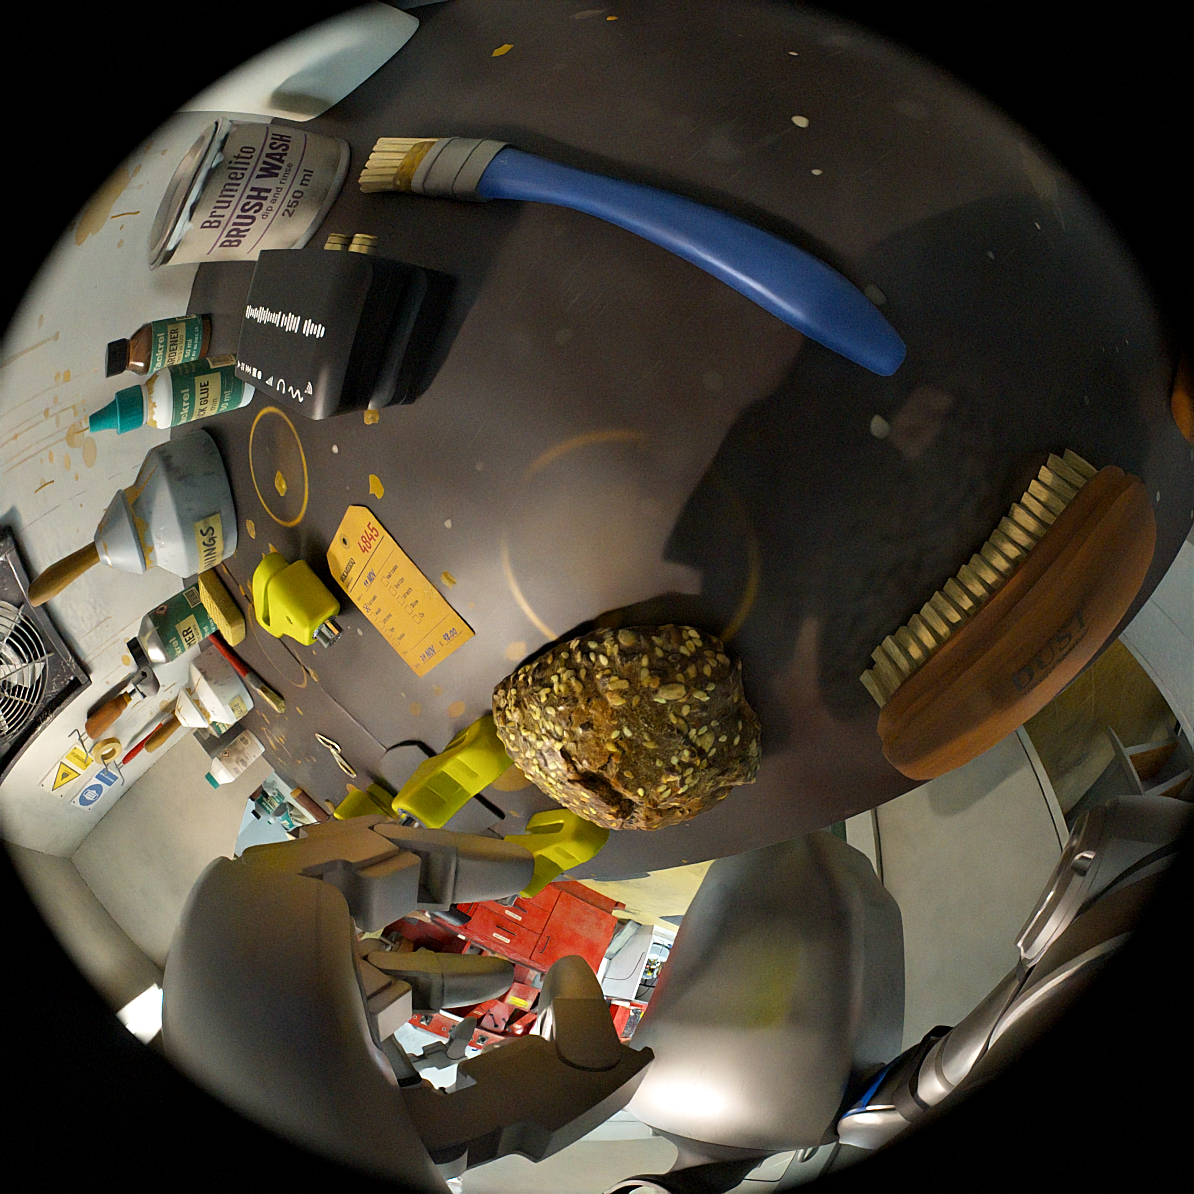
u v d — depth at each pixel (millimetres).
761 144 52
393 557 168
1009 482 74
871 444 90
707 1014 144
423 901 88
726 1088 77
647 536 127
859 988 107
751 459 105
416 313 94
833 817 162
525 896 196
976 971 251
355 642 217
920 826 785
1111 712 602
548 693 136
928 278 58
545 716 135
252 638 300
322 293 70
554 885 2416
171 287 107
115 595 231
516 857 110
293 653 267
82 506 138
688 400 103
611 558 135
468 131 66
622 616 144
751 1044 102
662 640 126
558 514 133
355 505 163
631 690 124
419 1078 111
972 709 74
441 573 164
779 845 256
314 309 73
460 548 154
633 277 89
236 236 65
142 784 373
